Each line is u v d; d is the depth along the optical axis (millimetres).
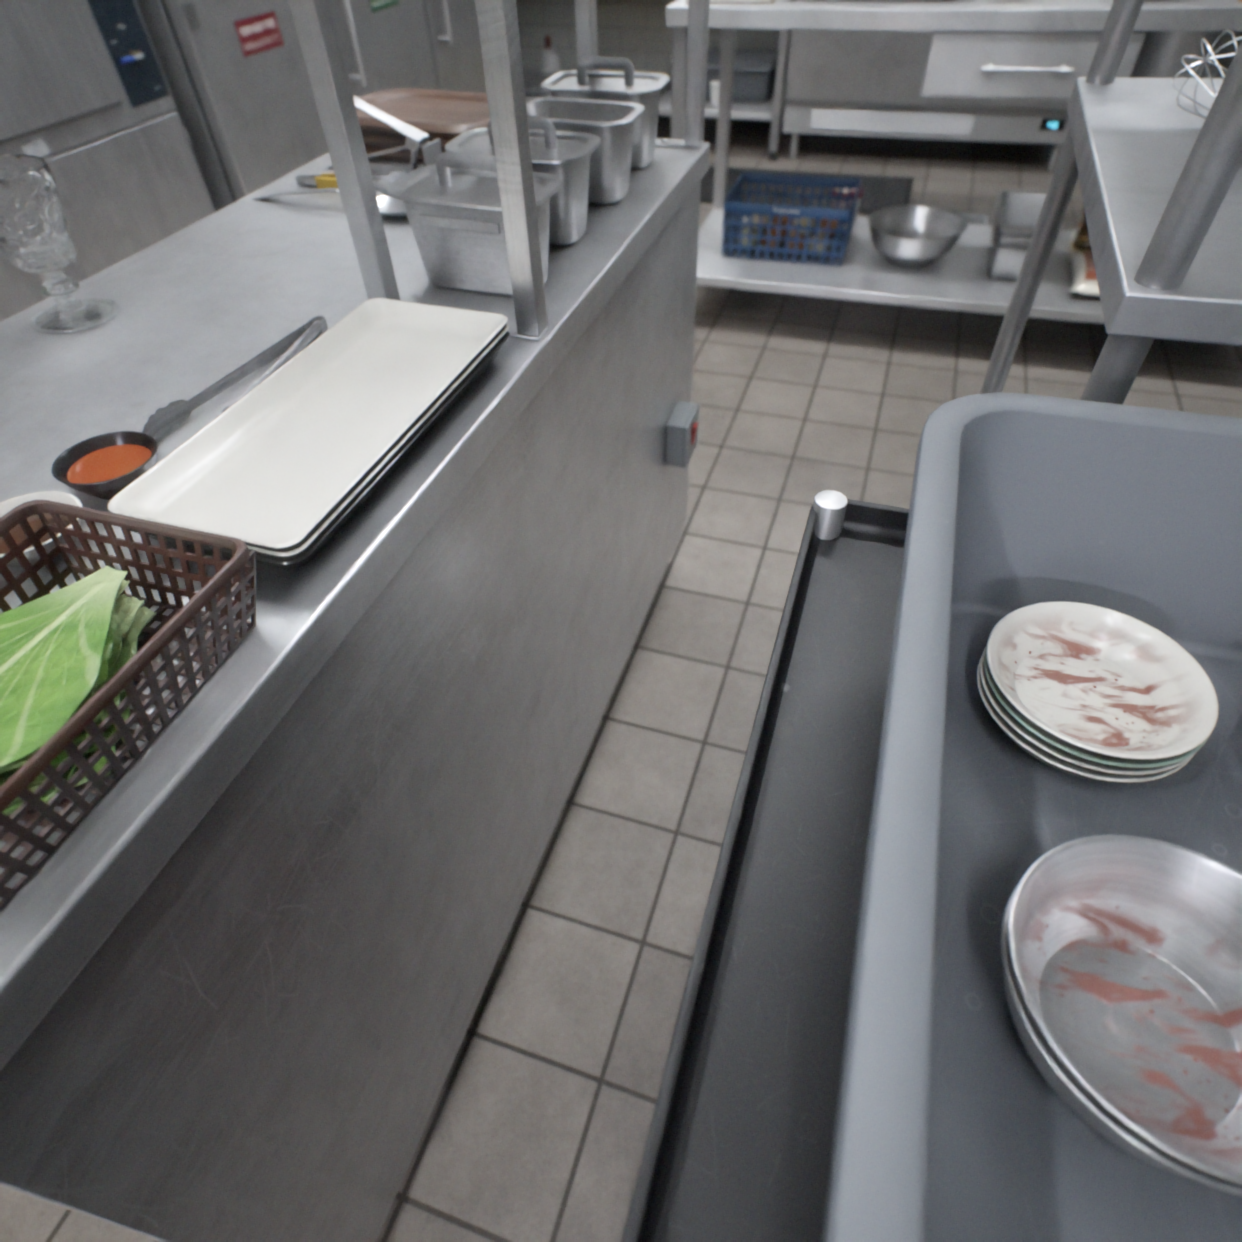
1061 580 524
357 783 649
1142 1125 322
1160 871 361
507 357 785
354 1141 790
